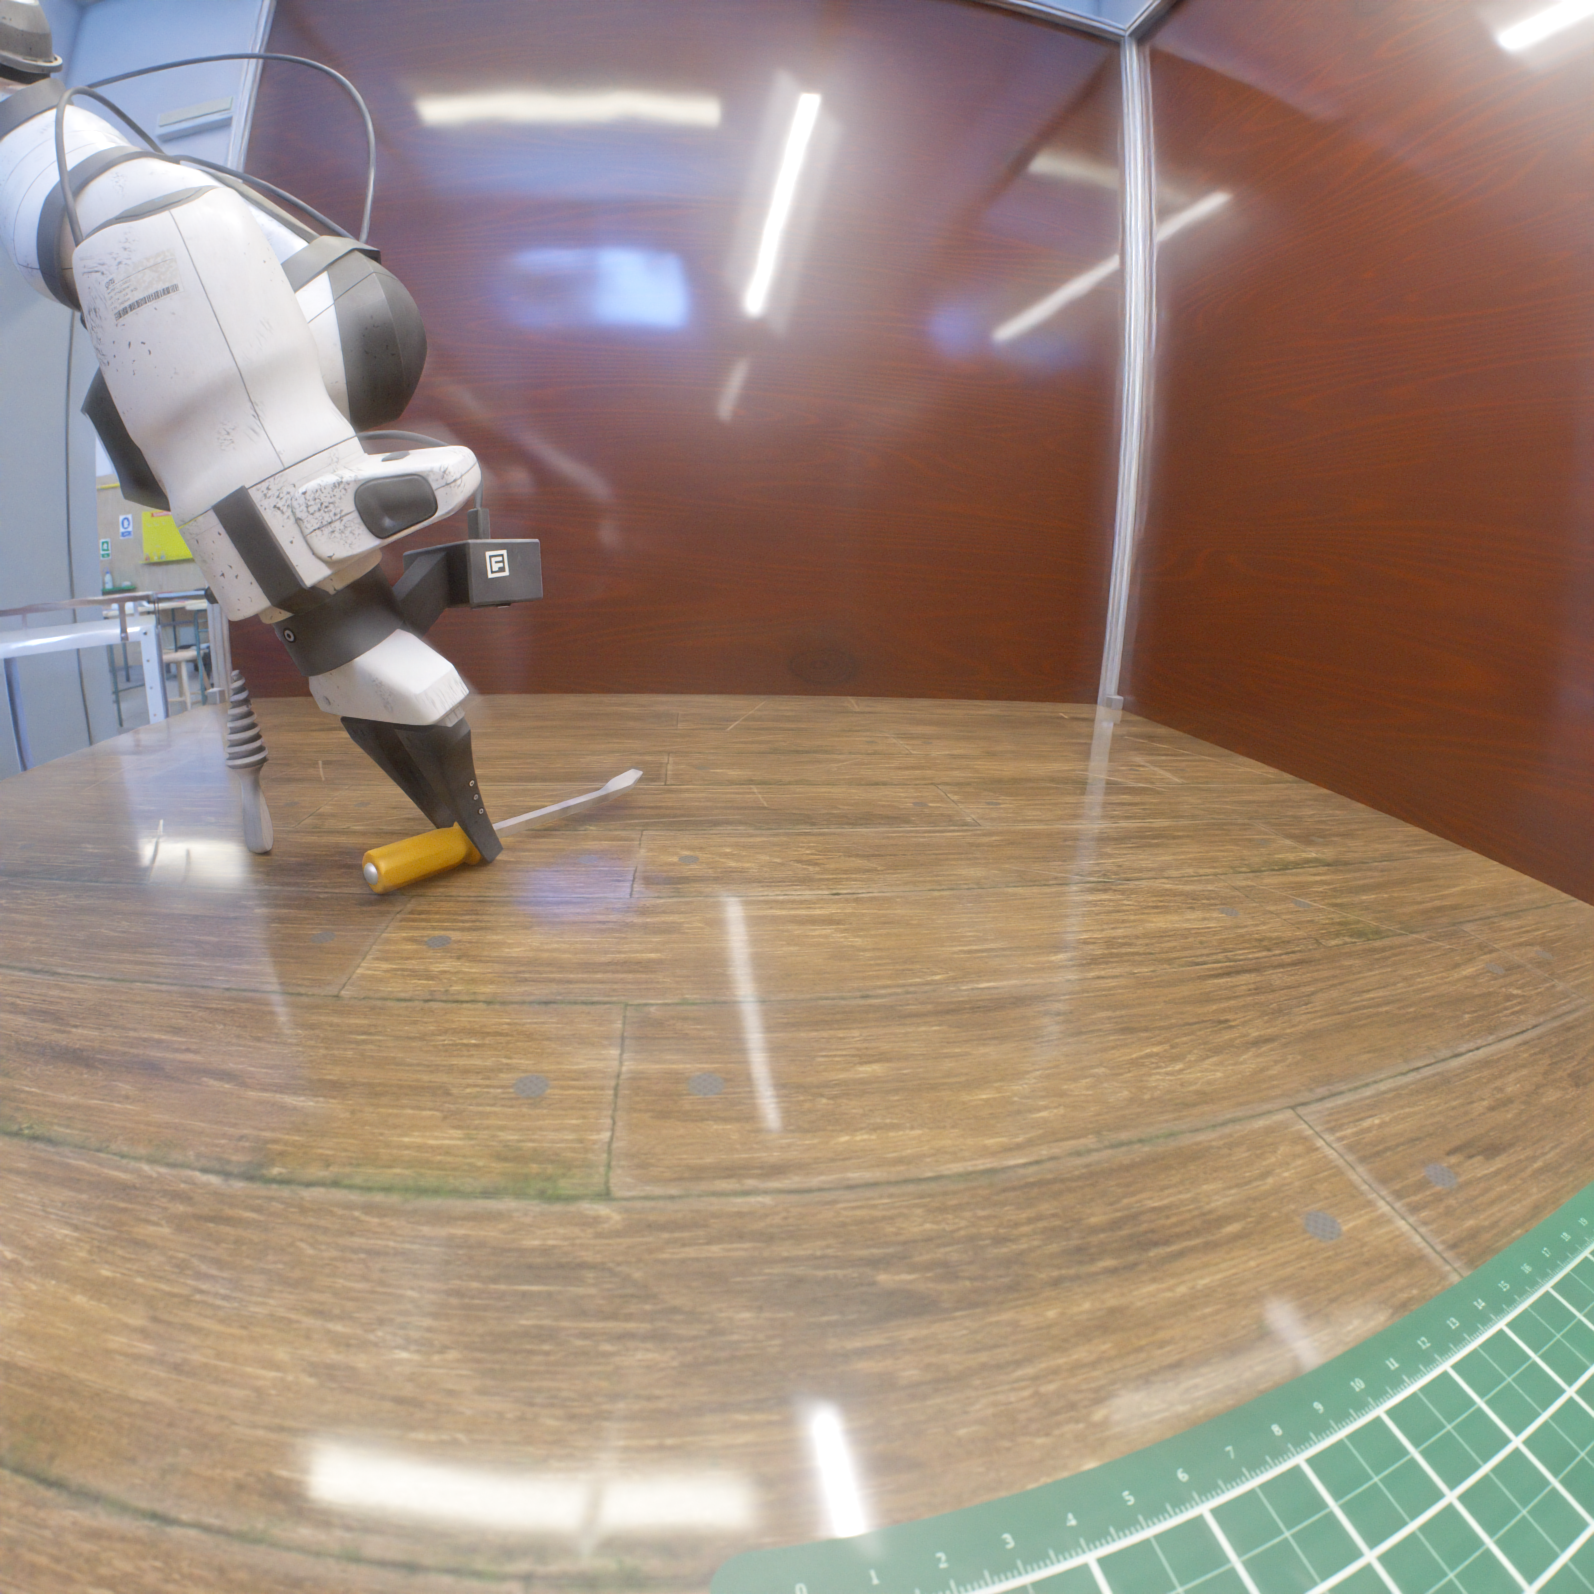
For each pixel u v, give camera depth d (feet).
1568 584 1.202
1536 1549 0.201
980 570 3.113
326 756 1.917
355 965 0.903
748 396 2.778
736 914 1.144
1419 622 1.664
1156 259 2.665
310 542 0.820
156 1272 0.406
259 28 1.869
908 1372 0.432
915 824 1.594
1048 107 2.545
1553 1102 0.619
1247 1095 0.717
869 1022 0.873
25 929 0.837
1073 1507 0.318
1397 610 1.739
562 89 2.279
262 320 0.701
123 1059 0.632
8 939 0.800
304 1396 0.351
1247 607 2.393
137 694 15.831
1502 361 1.270
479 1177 0.585
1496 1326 0.369
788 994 0.929
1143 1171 0.620
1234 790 1.979
